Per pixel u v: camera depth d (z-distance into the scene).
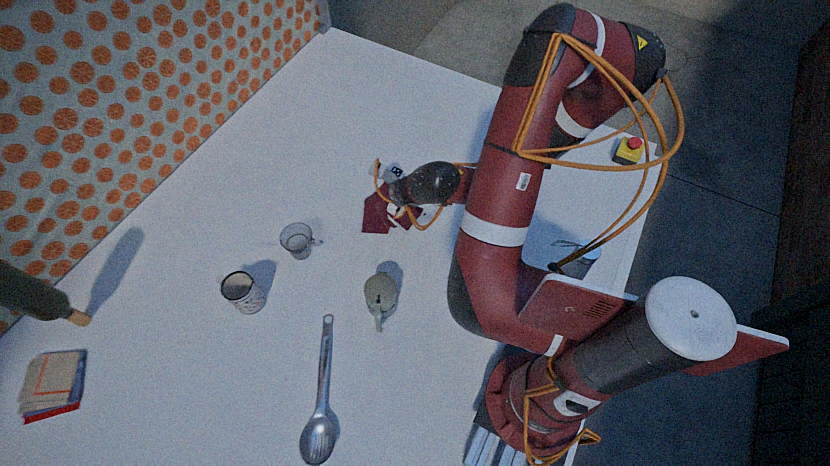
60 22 0.868
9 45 0.809
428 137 1.366
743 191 2.199
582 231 1.192
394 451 0.909
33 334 1.032
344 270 1.125
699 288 0.405
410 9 2.456
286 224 1.196
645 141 0.560
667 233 2.067
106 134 1.053
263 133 1.370
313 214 1.214
